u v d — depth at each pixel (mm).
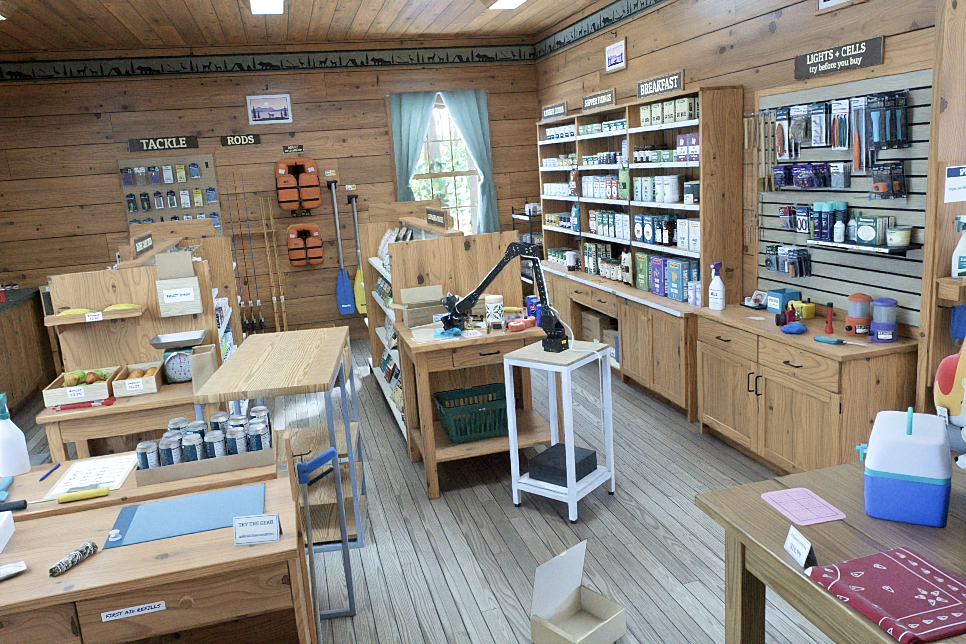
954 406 2073
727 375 4241
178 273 4011
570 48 6959
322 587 3216
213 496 2284
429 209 5012
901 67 3323
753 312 4264
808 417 3595
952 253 3239
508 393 3700
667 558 3246
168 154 7127
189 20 5991
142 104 7014
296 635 2502
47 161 6896
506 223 8155
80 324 3960
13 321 6219
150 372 3942
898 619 1382
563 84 7232
